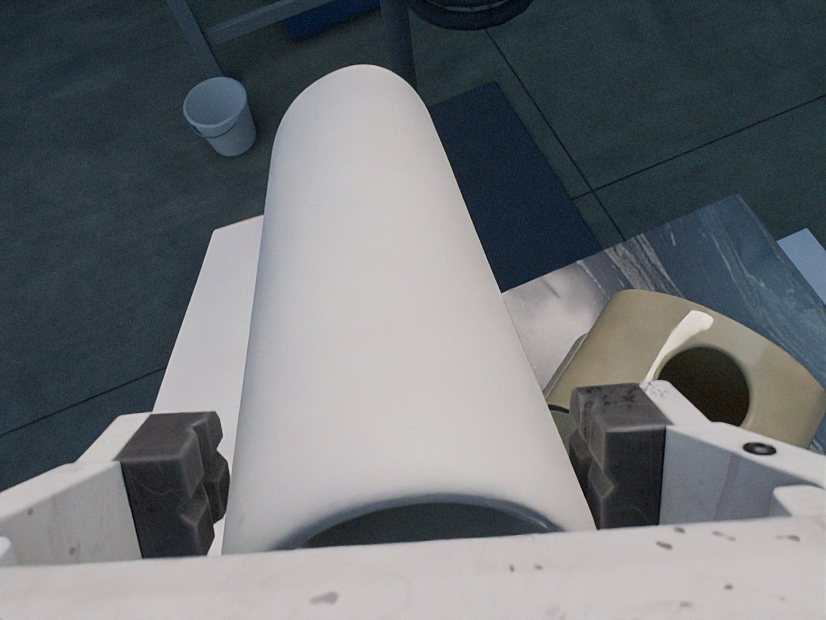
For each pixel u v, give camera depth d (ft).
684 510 0.270
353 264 0.343
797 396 0.951
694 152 4.788
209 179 5.171
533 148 4.910
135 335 4.649
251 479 0.255
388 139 0.510
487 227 4.664
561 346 1.542
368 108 0.580
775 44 5.132
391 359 0.271
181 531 0.281
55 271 4.960
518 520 0.337
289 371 0.291
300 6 5.149
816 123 4.781
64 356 4.640
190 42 5.004
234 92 5.095
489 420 0.252
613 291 1.587
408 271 0.334
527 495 0.237
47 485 0.249
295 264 0.378
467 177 4.864
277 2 5.095
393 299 0.310
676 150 4.813
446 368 0.271
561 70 5.251
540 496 0.241
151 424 0.301
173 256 4.899
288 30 5.654
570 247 4.525
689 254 1.606
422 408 0.246
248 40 5.785
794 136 4.754
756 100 4.925
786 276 1.554
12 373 4.628
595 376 1.006
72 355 4.637
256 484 0.249
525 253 4.543
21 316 4.823
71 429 4.398
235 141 5.061
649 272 1.597
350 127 0.539
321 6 5.482
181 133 5.408
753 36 5.190
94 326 4.718
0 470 4.328
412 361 0.270
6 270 5.015
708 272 1.581
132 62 5.831
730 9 5.335
